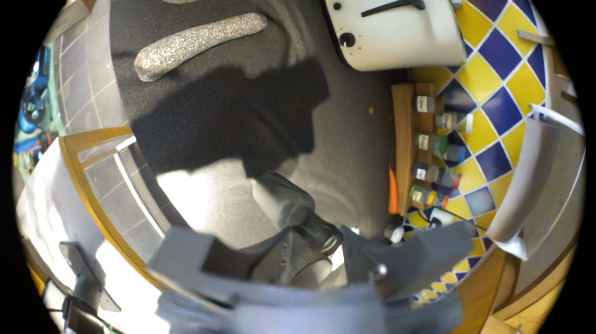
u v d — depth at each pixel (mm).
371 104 301
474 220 335
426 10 82
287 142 226
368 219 426
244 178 207
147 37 87
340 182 310
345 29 177
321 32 198
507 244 142
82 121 361
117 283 125
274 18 157
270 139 211
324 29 199
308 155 252
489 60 138
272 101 197
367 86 282
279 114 208
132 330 127
